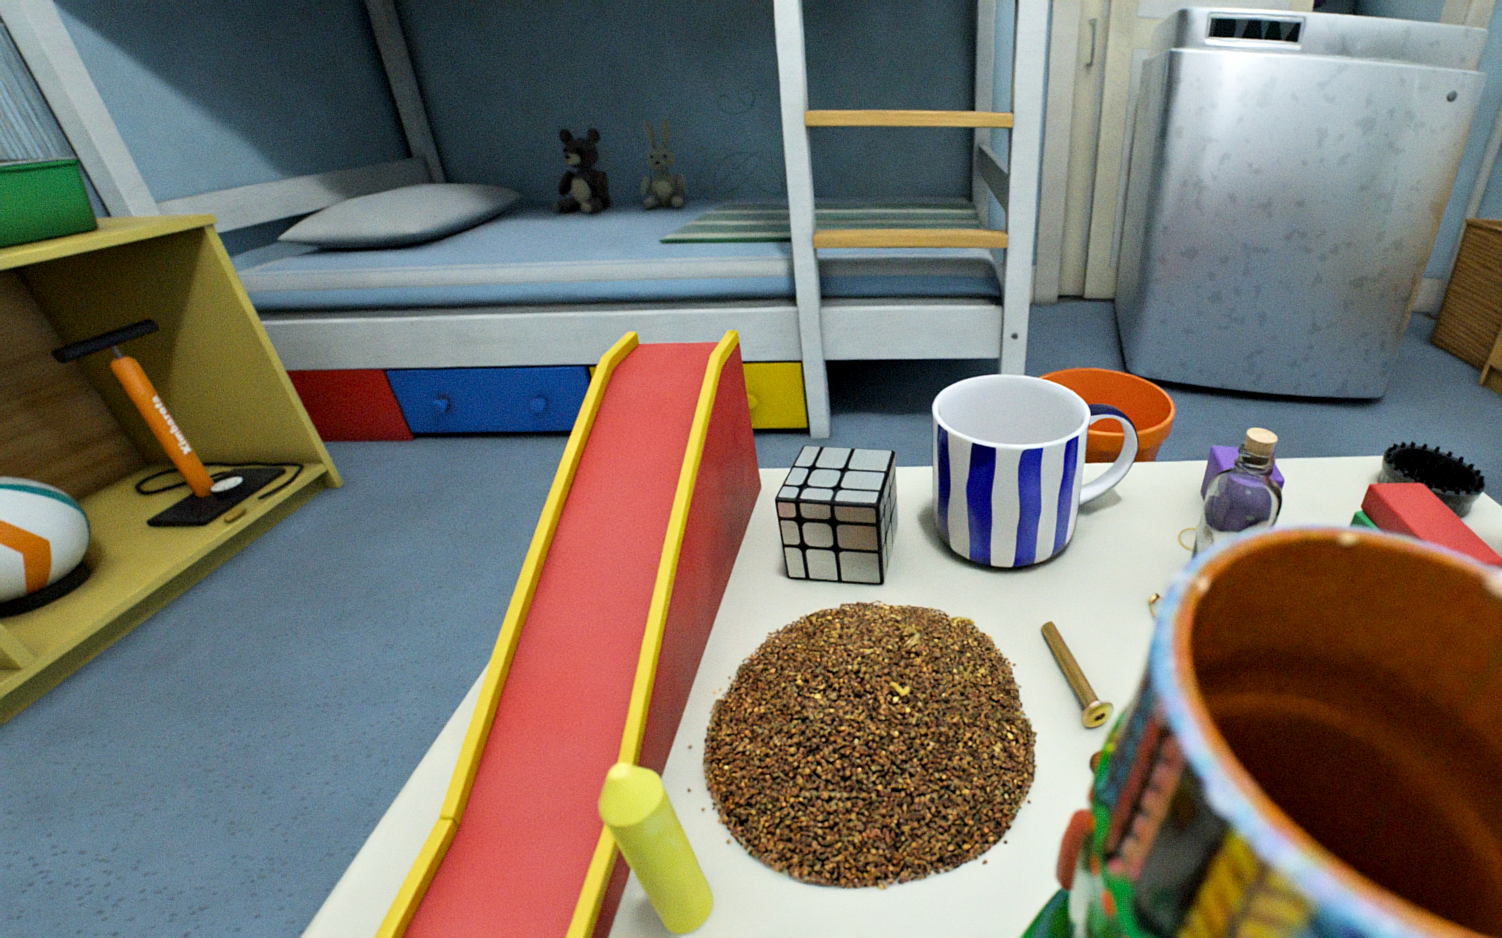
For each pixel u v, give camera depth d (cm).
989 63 197.4
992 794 24.4
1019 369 146.9
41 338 103.6
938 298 143.9
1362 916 5.9
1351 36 131.8
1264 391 172.0
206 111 133.8
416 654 90.3
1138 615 34.4
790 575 36.1
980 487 34.5
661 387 34.5
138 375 98.3
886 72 203.3
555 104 199.0
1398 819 12.2
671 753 26.2
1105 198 231.2
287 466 122.3
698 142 209.1
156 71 122.9
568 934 18.4
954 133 214.3
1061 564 38.1
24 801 66.0
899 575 36.9
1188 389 181.6
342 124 171.4
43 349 103.9
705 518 32.2
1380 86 133.3
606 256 140.4
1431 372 199.2
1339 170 142.8
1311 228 150.0
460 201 162.4
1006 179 142.8
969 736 25.9
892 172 219.2
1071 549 39.3
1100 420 127.0
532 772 22.6
